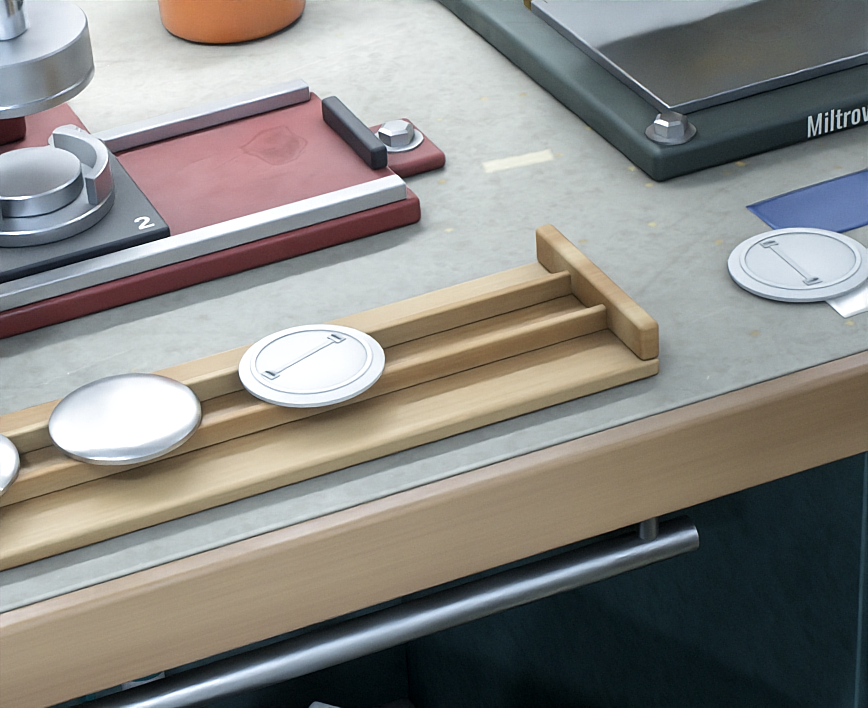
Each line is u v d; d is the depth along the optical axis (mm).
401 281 1008
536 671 1452
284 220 1026
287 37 1224
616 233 1017
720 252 993
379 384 920
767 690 1143
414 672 1700
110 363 985
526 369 925
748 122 1050
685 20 1129
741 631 1153
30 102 992
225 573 862
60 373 983
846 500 1016
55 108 1162
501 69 1161
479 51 1181
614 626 1309
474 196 1060
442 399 916
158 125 1114
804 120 1053
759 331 940
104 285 1014
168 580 858
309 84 1176
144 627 863
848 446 925
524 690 1483
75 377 979
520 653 1471
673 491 909
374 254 1030
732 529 1132
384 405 917
